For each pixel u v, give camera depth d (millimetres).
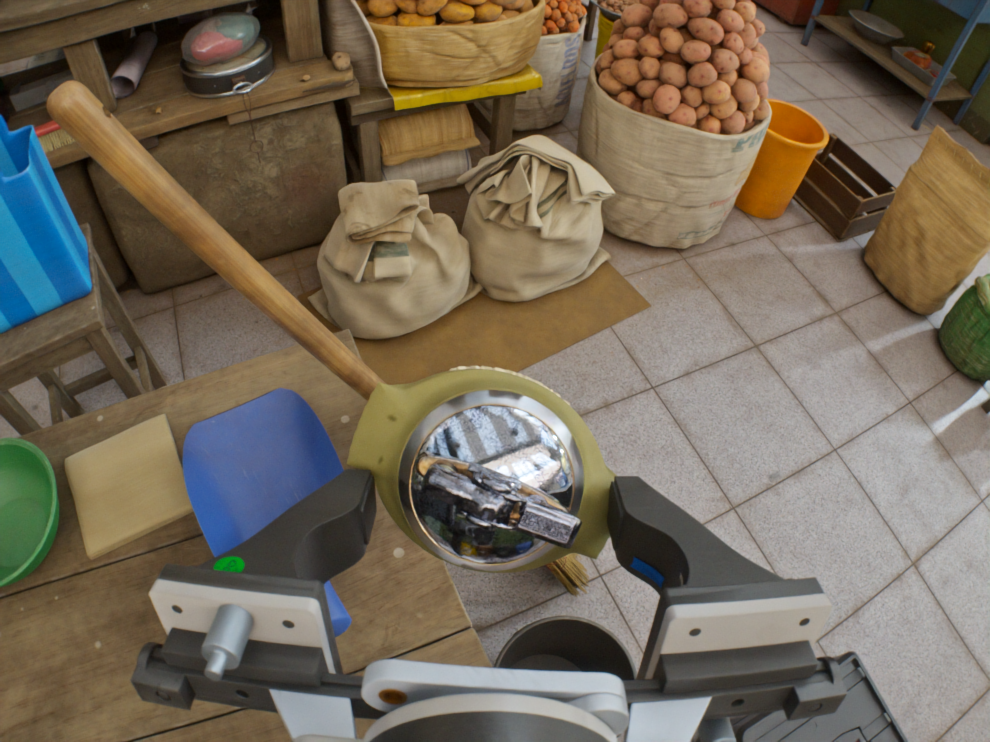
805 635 134
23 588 479
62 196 966
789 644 134
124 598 493
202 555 530
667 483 1505
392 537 562
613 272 1932
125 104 1350
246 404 630
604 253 1935
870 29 3003
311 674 125
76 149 1235
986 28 2685
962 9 2363
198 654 125
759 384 1715
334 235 1521
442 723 100
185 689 123
